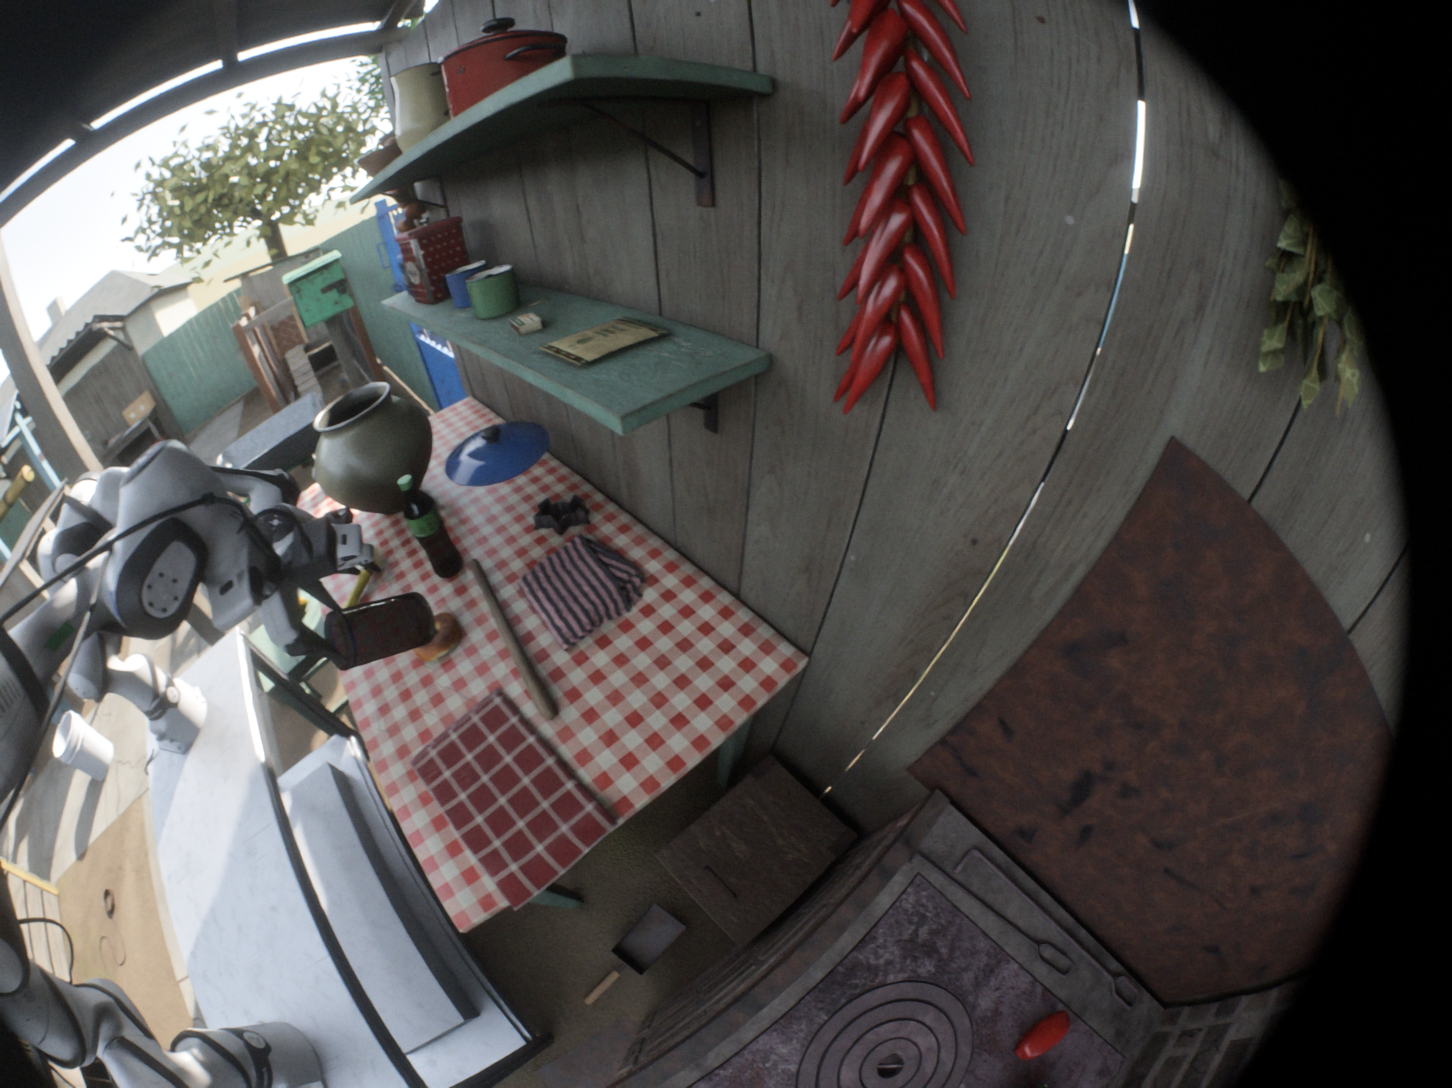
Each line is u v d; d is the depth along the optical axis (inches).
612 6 9.96
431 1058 29.67
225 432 155.31
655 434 31.18
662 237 19.71
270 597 16.69
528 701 30.36
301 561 16.42
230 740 29.79
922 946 18.94
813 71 8.64
